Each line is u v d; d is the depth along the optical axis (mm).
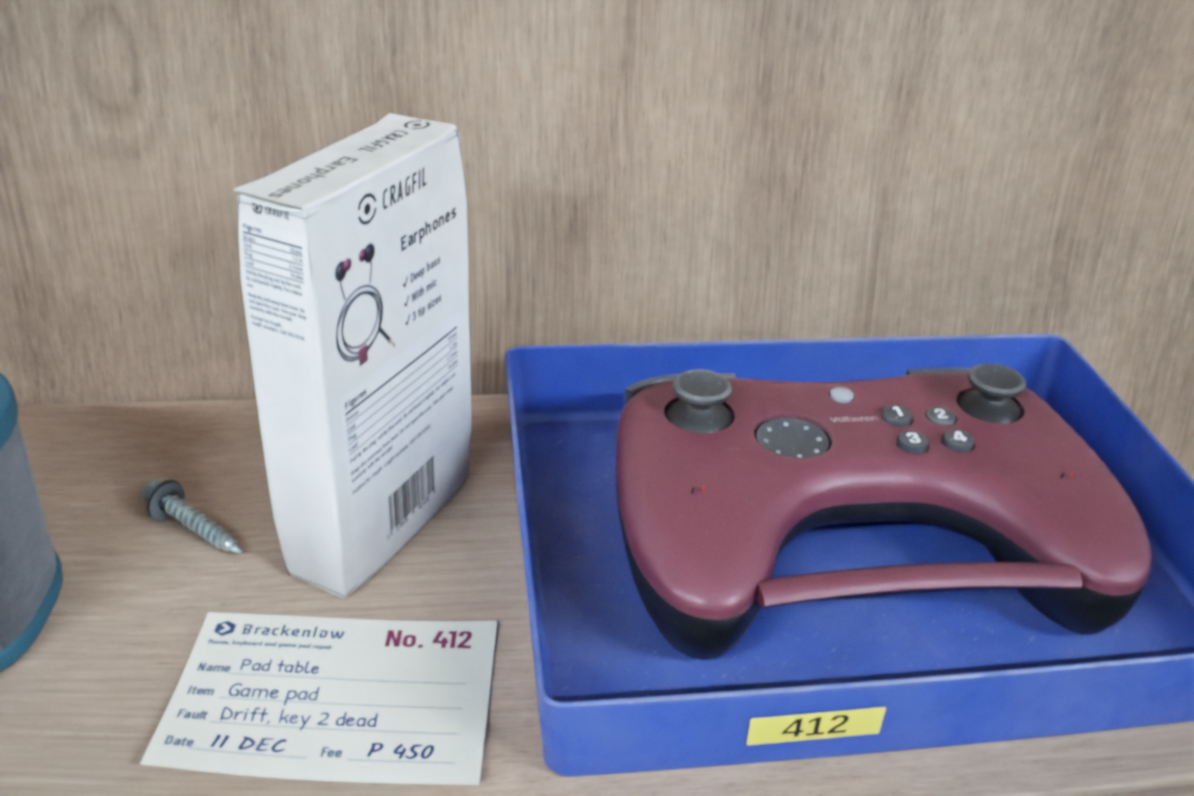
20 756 283
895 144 405
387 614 335
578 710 270
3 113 366
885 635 333
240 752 286
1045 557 322
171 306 409
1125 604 317
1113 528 323
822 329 443
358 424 317
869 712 284
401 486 348
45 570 324
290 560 341
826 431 359
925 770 293
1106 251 438
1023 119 405
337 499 317
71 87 364
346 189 284
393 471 342
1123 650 331
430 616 335
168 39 360
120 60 361
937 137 405
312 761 286
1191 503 355
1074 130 409
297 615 333
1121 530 323
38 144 373
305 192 281
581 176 400
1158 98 405
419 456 354
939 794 287
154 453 397
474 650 323
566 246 413
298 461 315
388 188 300
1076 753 299
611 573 352
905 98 396
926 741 295
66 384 421
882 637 332
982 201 421
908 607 344
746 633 332
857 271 431
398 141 314
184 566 348
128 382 424
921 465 346
